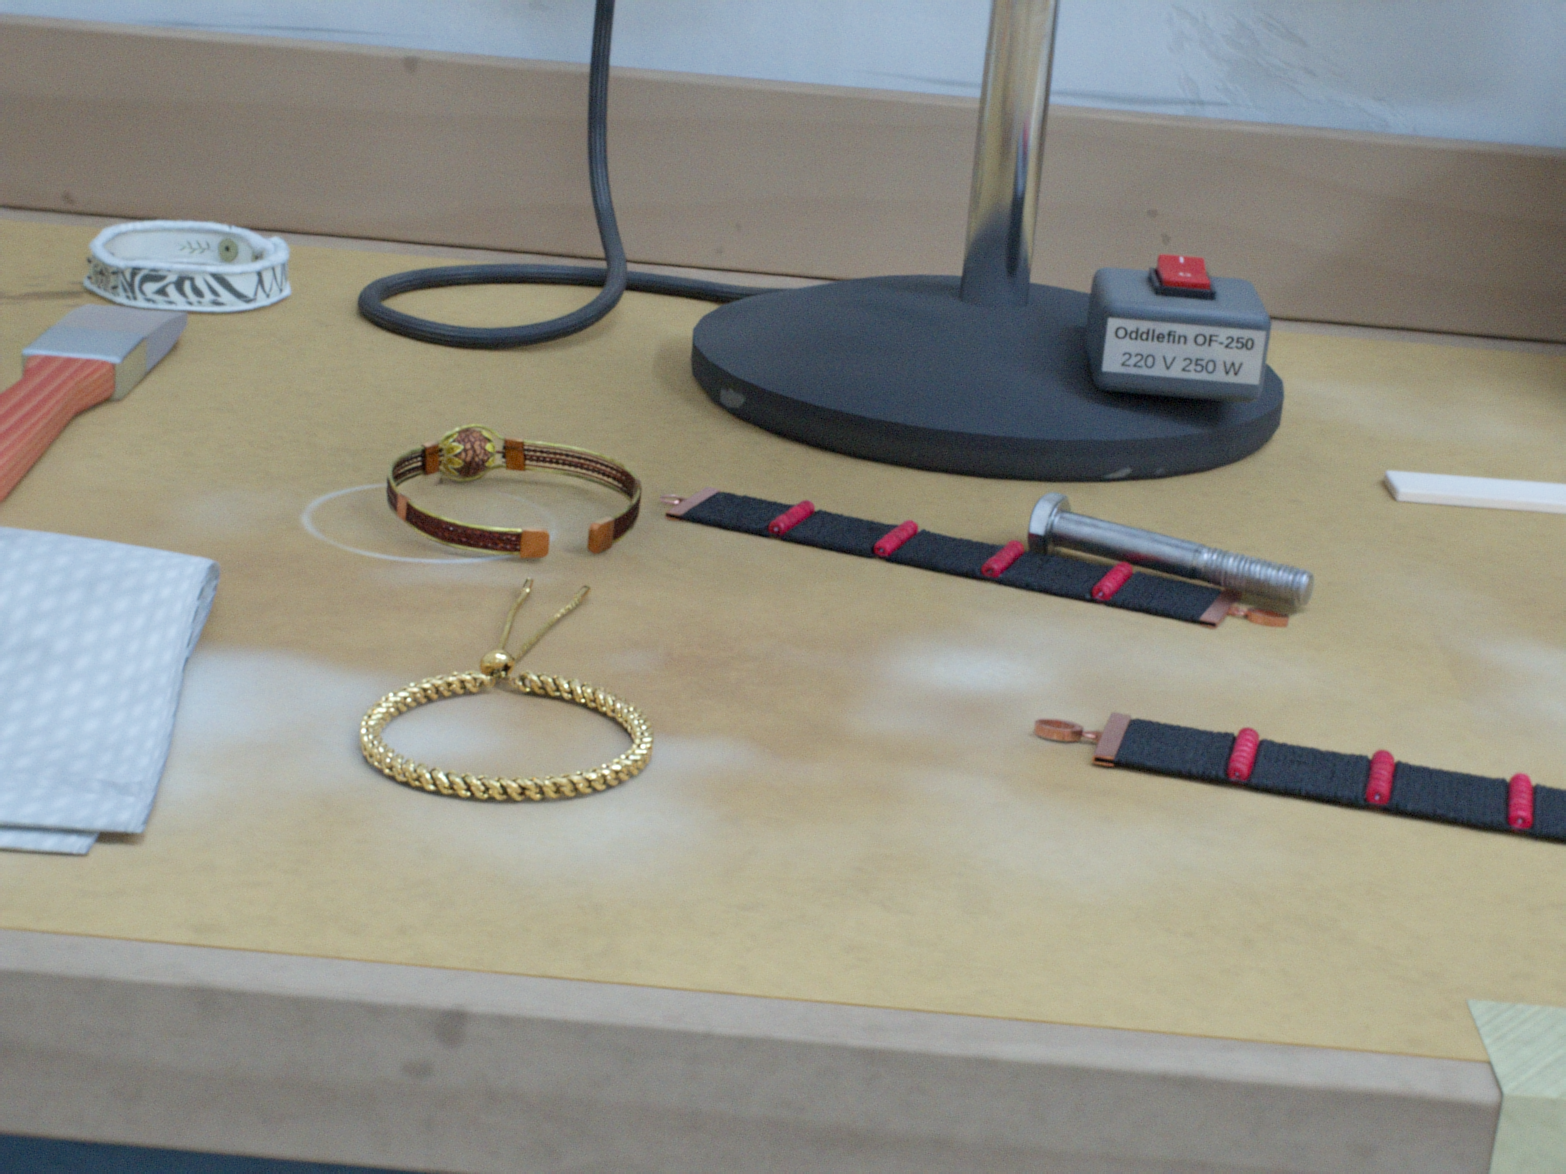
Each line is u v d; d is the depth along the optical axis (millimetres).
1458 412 935
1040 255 1040
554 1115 497
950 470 817
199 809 556
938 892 547
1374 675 685
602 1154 499
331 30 1053
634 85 1026
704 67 1052
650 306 984
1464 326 1043
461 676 622
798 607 698
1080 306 902
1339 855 580
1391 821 599
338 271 996
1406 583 756
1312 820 596
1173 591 726
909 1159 497
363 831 553
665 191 1038
